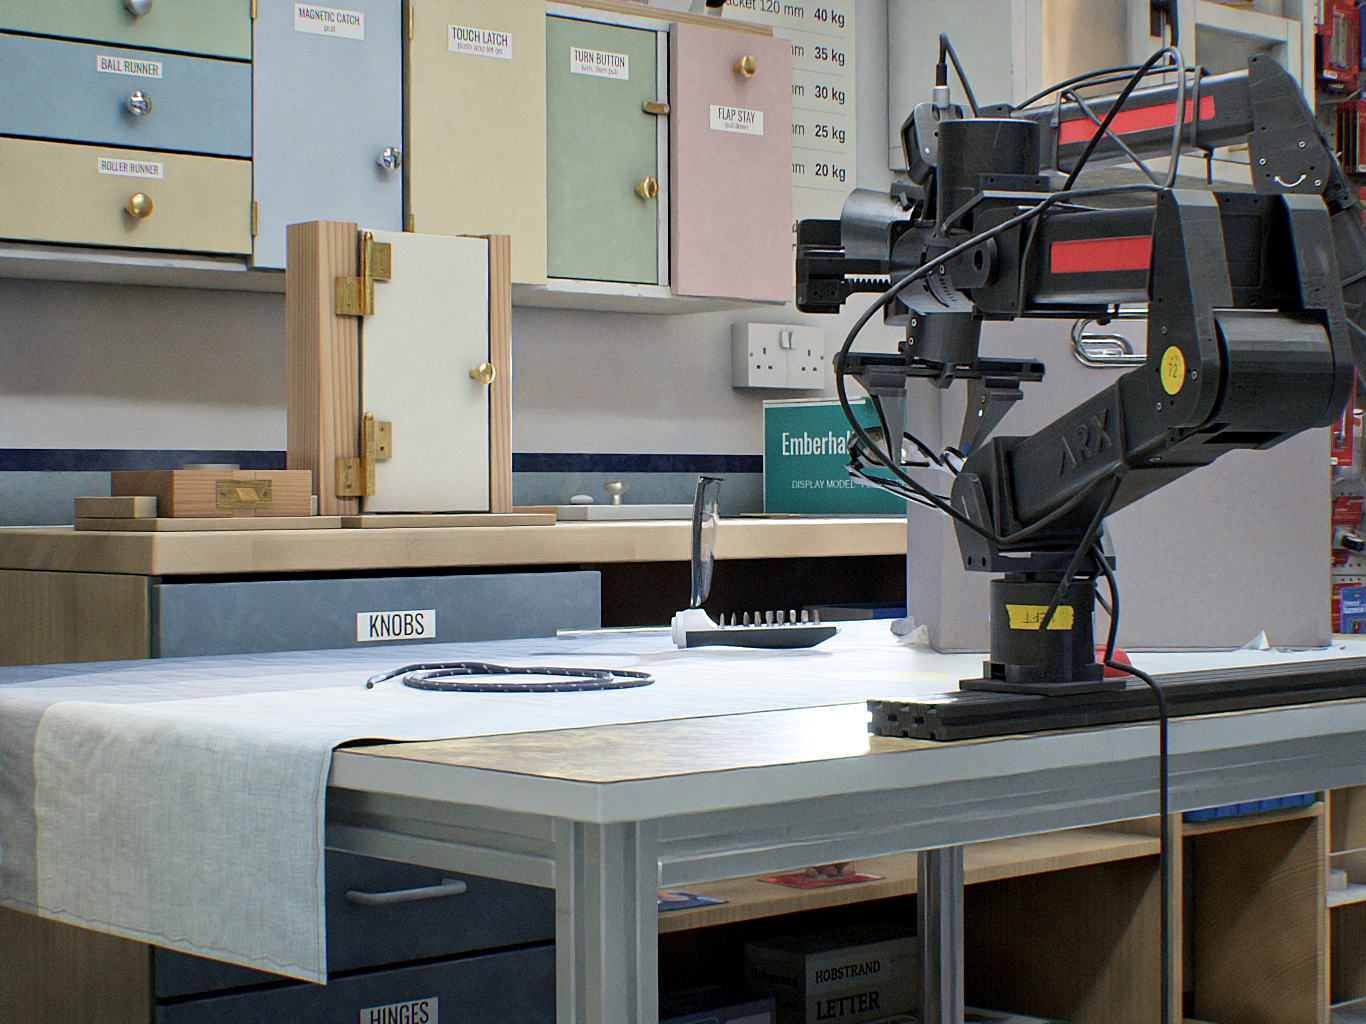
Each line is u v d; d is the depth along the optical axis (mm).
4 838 1623
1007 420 2113
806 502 3312
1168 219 1253
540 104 2939
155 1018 2251
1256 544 2113
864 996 3397
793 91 3553
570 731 1460
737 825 1278
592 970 1223
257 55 2691
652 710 1587
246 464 2961
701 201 3118
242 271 2699
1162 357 1260
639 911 1234
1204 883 4159
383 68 2800
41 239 2522
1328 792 4062
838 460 3269
